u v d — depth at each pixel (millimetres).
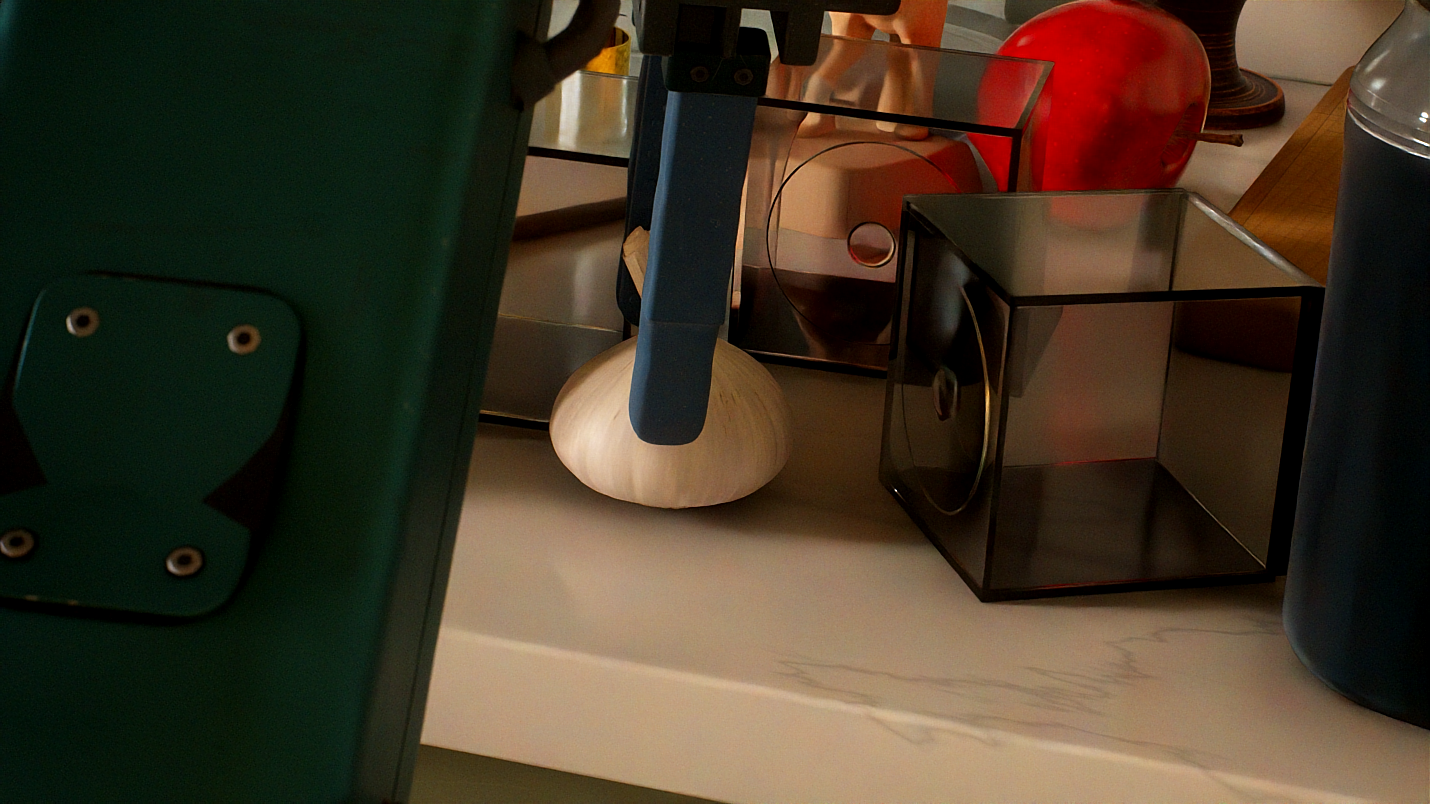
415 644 408
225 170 408
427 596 413
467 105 413
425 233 404
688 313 707
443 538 420
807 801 682
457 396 419
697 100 676
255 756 372
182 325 397
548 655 686
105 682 374
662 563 734
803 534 757
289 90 412
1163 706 685
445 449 415
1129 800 663
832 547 751
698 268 701
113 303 398
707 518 761
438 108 411
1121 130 953
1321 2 1200
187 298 399
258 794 372
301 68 414
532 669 688
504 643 688
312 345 398
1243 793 656
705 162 685
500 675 690
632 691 684
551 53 437
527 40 435
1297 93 1196
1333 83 1209
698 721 682
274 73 413
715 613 710
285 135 410
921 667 693
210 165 408
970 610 724
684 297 705
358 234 404
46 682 374
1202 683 697
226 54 414
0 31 417
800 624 709
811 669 687
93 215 405
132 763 371
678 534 751
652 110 737
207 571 379
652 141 742
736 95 675
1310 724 682
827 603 721
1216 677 701
